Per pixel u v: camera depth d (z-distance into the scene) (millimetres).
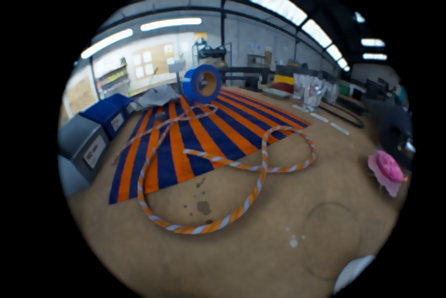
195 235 74
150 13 1061
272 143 177
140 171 125
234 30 2638
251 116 262
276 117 261
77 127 92
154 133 209
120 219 66
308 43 4142
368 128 264
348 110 440
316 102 307
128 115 320
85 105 1241
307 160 145
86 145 90
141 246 53
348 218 67
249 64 3735
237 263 56
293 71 1384
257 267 53
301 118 265
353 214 68
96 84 1280
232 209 96
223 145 173
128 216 72
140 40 1500
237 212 88
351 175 112
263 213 92
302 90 419
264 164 125
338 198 90
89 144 100
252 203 101
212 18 2074
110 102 234
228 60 3282
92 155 105
